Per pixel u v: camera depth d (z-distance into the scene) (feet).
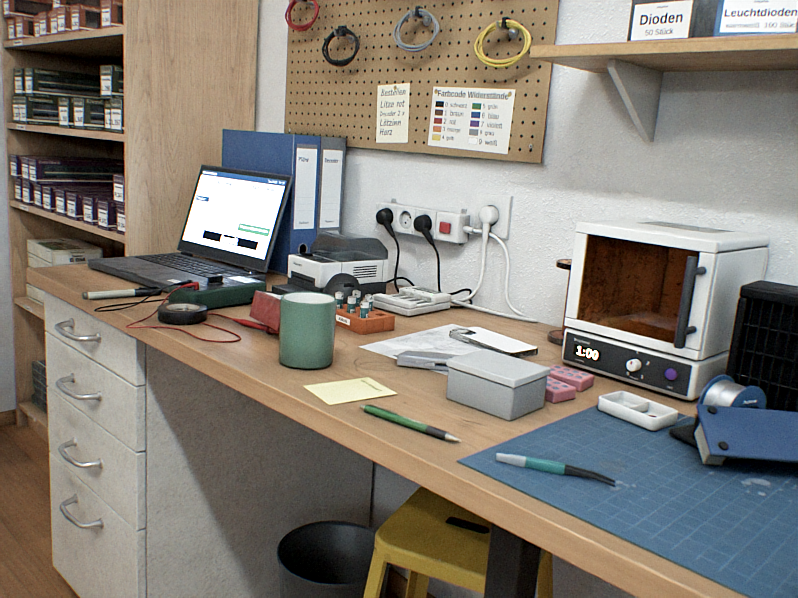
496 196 4.686
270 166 5.422
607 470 2.461
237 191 5.436
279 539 5.221
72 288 4.550
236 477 4.831
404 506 3.862
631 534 2.053
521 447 2.600
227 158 5.805
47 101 7.338
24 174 7.486
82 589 5.141
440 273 5.140
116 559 4.648
